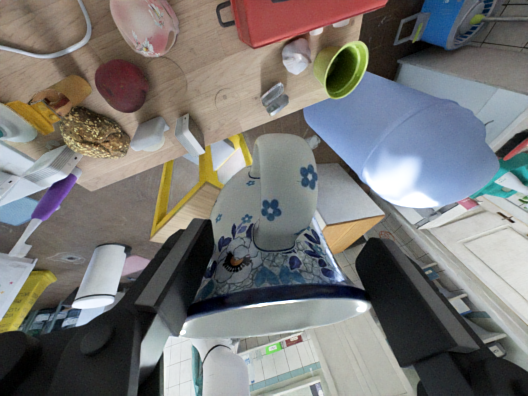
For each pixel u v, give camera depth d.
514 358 1.479
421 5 0.991
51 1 0.231
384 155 0.714
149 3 0.215
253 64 0.345
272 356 1.954
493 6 0.880
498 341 1.558
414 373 1.625
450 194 0.626
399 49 1.144
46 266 1.905
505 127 0.812
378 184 0.781
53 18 0.241
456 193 0.620
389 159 0.696
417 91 0.741
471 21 0.908
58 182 0.360
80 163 0.402
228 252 0.074
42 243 1.623
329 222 1.259
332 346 1.565
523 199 1.086
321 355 1.542
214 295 0.057
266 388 1.815
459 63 0.980
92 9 0.244
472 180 0.582
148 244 2.110
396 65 1.222
